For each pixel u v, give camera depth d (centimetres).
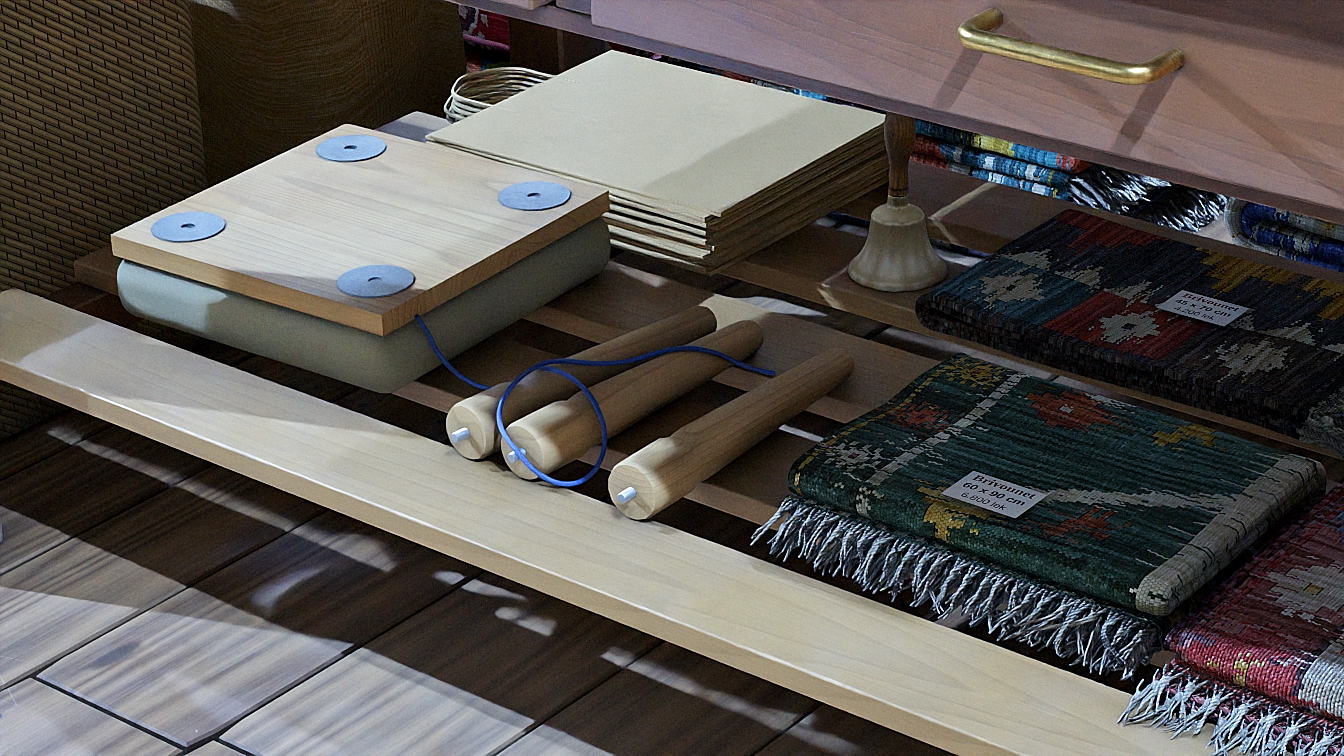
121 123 269.7
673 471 212.4
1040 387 218.5
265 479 223.5
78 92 264.8
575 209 245.1
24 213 263.5
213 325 238.6
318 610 240.6
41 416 271.2
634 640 235.1
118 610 241.5
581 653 233.5
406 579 244.7
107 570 247.4
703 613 201.2
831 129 263.8
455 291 234.4
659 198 251.4
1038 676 193.0
